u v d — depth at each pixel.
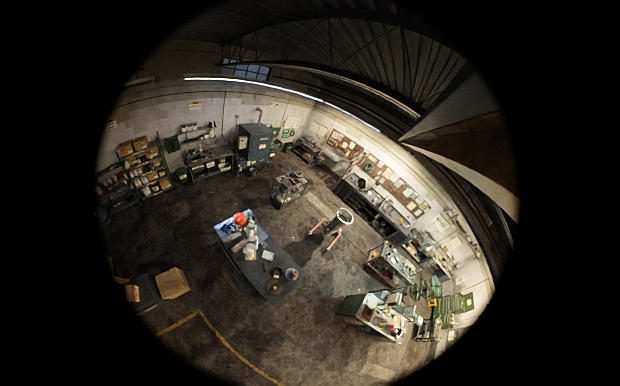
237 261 1.740
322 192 5.276
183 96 1.706
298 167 5.951
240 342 1.130
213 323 1.203
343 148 5.497
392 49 0.593
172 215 2.239
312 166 6.498
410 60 0.590
